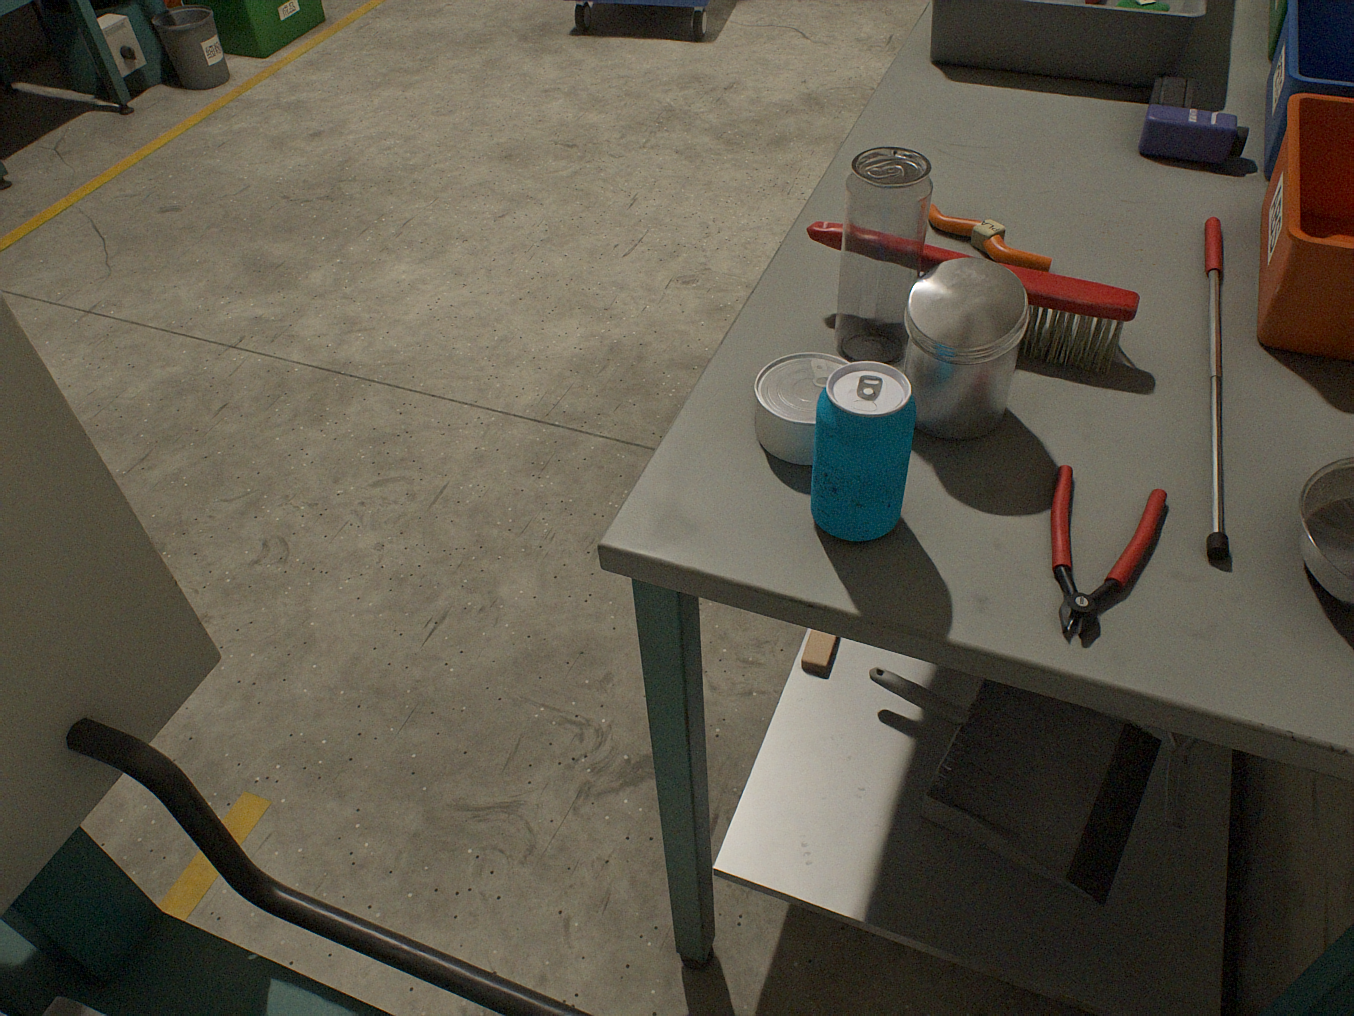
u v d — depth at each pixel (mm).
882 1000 1288
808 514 768
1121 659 667
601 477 1964
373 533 1887
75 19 3139
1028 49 1247
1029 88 1245
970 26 1252
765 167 2775
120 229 2688
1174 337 897
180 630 721
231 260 2560
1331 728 626
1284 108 1023
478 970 716
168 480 2009
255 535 1896
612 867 1423
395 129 3025
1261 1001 1186
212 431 2106
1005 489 778
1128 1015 1059
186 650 731
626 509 780
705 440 830
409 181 2803
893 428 666
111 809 1518
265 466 2026
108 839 1484
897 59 1318
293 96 3213
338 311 2386
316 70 3344
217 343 2318
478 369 2213
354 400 2157
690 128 2951
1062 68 1248
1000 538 744
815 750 1288
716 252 2493
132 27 3204
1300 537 706
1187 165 1102
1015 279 758
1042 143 1149
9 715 607
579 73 3243
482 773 1533
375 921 1385
